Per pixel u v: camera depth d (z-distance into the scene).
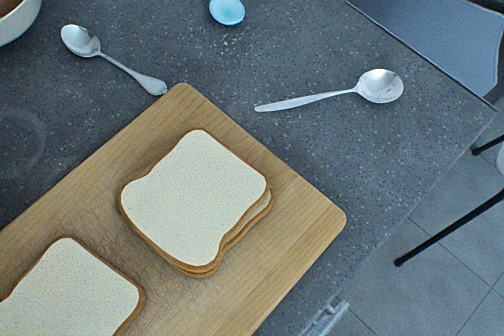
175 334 0.398
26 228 0.433
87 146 0.488
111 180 0.454
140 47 0.541
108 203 0.444
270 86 0.523
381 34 0.555
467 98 0.521
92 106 0.508
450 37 0.802
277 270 0.421
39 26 0.550
